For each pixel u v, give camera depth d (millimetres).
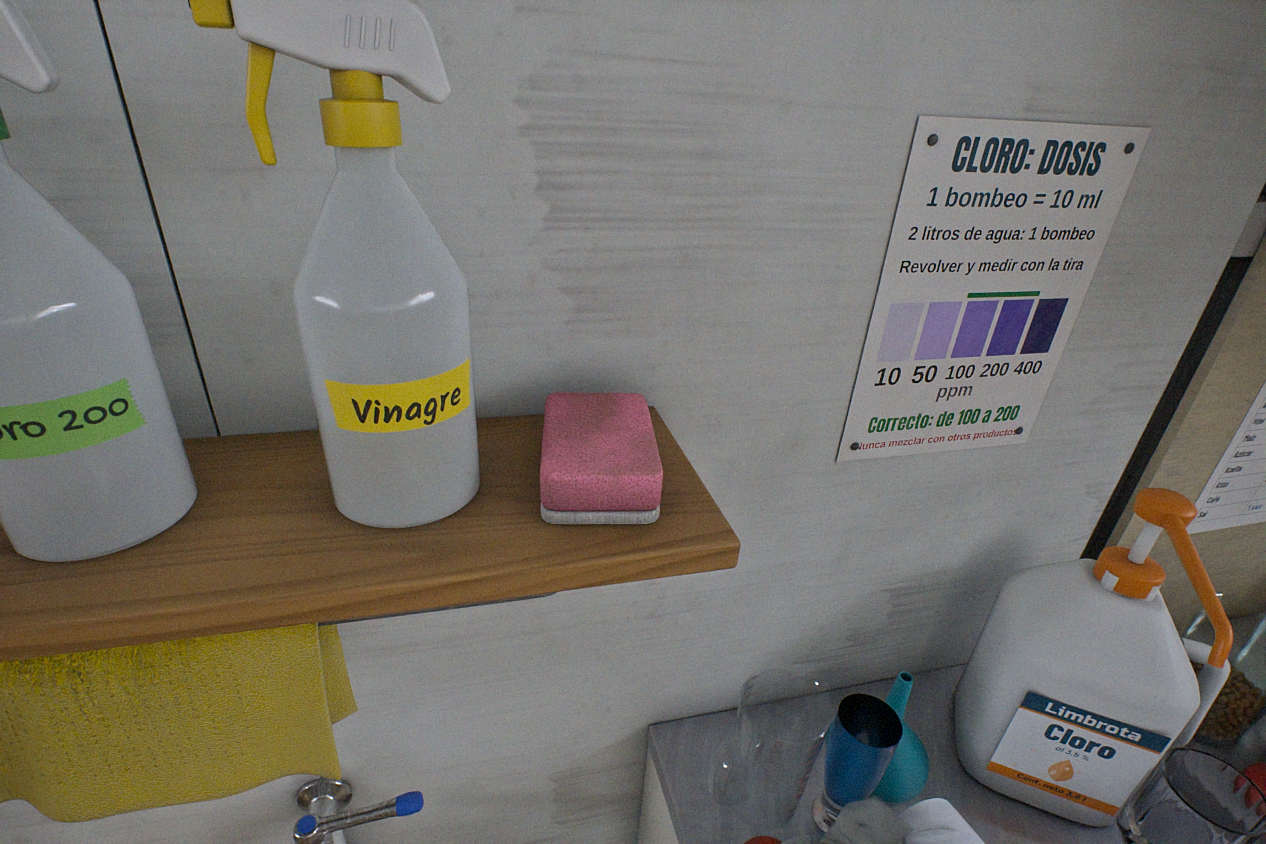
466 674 585
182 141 343
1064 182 482
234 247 374
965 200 469
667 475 404
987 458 610
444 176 382
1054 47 431
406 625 541
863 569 645
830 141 426
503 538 342
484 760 651
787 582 627
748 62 391
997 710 597
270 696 400
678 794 615
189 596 293
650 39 372
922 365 534
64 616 279
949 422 573
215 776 413
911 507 618
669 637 625
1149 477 692
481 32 351
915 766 622
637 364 473
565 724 653
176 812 586
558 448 361
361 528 344
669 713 684
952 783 634
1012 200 479
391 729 598
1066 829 596
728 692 691
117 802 399
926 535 643
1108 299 550
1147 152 488
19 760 374
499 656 584
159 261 368
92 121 329
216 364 403
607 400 418
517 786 685
